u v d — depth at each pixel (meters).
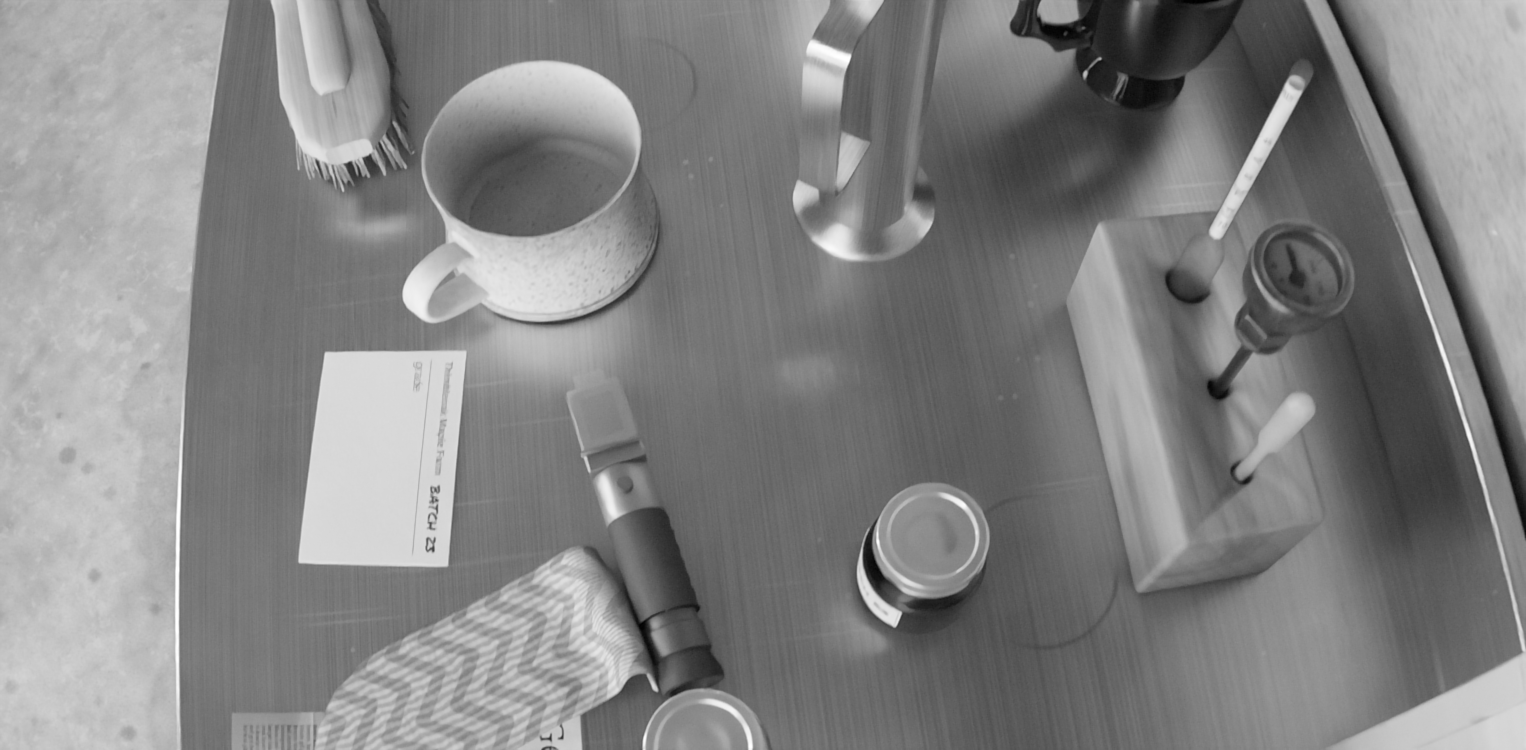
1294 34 0.706
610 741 0.603
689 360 0.689
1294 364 0.688
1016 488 0.658
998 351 0.691
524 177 0.729
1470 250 0.611
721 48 0.778
